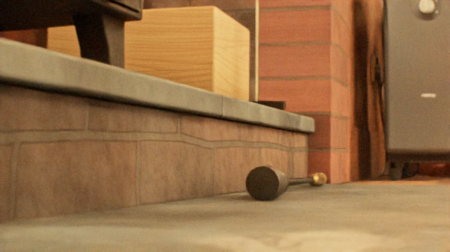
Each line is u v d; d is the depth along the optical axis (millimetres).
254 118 1096
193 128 900
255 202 847
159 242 433
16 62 517
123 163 719
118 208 708
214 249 404
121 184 714
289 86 1539
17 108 544
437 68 1780
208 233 491
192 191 896
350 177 1778
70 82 592
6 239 421
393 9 1819
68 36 1080
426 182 1762
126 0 888
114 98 678
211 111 918
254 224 562
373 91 2295
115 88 669
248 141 1119
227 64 1081
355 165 1855
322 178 1361
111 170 694
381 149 2412
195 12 1027
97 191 667
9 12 862
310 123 1473
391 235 479
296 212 692
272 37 1554
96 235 462
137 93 714
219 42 1040
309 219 612
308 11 1530
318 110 1517
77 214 626
